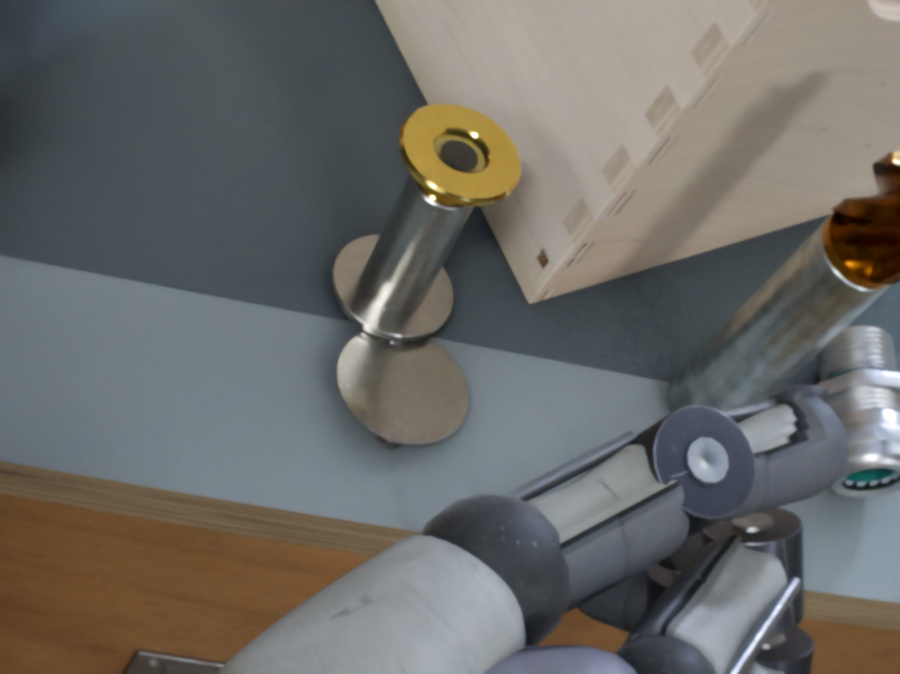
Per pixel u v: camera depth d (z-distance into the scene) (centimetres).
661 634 21.8
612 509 22.3
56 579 74.6
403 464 44.1
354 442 43.9
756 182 46.4
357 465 43.7
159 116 46.1
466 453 44.7
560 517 22.1
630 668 20.9
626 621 28.0
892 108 45.9
